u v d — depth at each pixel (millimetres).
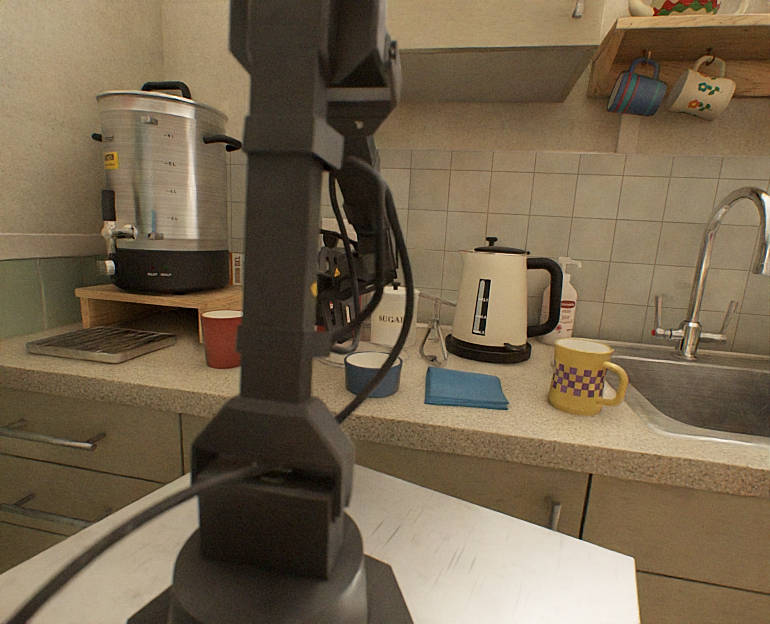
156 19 1096
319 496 252
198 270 861
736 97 898
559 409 608
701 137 930
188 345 823
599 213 990
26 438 660
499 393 641
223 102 1125
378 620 316
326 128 244
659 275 990
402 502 471
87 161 942
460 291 869
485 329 819
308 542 258
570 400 594
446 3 711
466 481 576
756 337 975
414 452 583
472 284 832
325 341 268
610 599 356
